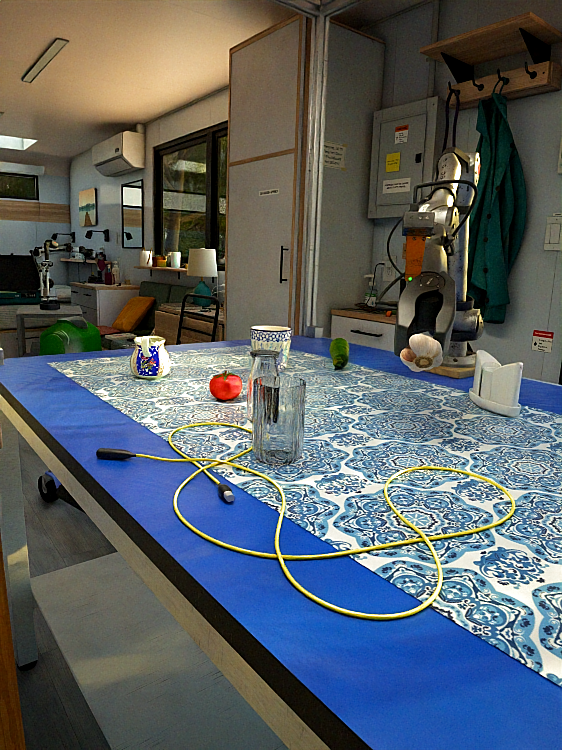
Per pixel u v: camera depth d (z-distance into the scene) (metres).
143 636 1.154
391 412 0.892
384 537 0.483
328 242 2.298
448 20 2.031
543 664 0.327
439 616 0.375
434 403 0.960
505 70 1.871
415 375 1.201
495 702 0.298
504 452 0.716
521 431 0.811
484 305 1.974
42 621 1.520
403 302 0.746
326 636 0.352
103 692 0.994
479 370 0.950
